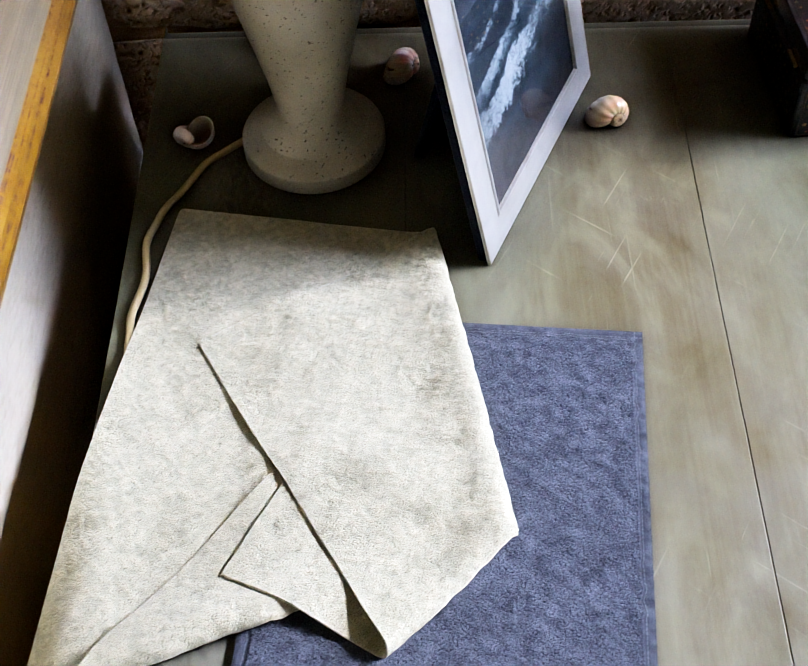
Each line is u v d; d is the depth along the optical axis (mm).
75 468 981
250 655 710
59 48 772
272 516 758
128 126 1177
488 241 874
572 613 721
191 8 1090
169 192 945
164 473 789
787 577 735
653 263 887
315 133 925
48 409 915
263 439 795
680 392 818
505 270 887
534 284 879
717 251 892
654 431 800
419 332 842
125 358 839
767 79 992
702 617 721
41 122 732
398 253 889
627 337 842
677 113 981
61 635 722
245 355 842
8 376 829
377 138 948
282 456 784
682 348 840
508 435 797
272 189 943
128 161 1175
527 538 751
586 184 937
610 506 763
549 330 848
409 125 982
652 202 924
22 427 856
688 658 706
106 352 1082
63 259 959
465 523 743
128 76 1154
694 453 789
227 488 780
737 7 1082
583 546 747
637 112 983
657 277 879
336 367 829
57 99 951
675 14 1088
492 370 829
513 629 716
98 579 739
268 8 815
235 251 902
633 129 972
